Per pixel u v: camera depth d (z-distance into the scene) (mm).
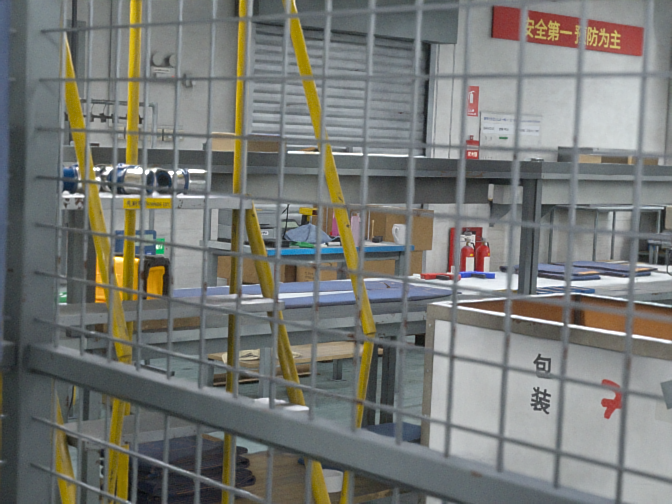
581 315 4489
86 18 9392
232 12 10256
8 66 857
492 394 3844
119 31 1262
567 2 13008
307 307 4175
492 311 4212
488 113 12356
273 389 1104
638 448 3474
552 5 12857
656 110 14192
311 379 1066
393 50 11423
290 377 2806
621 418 844
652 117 14154
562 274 5474
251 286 4666
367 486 4265
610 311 844
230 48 10275
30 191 1369
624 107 13800
